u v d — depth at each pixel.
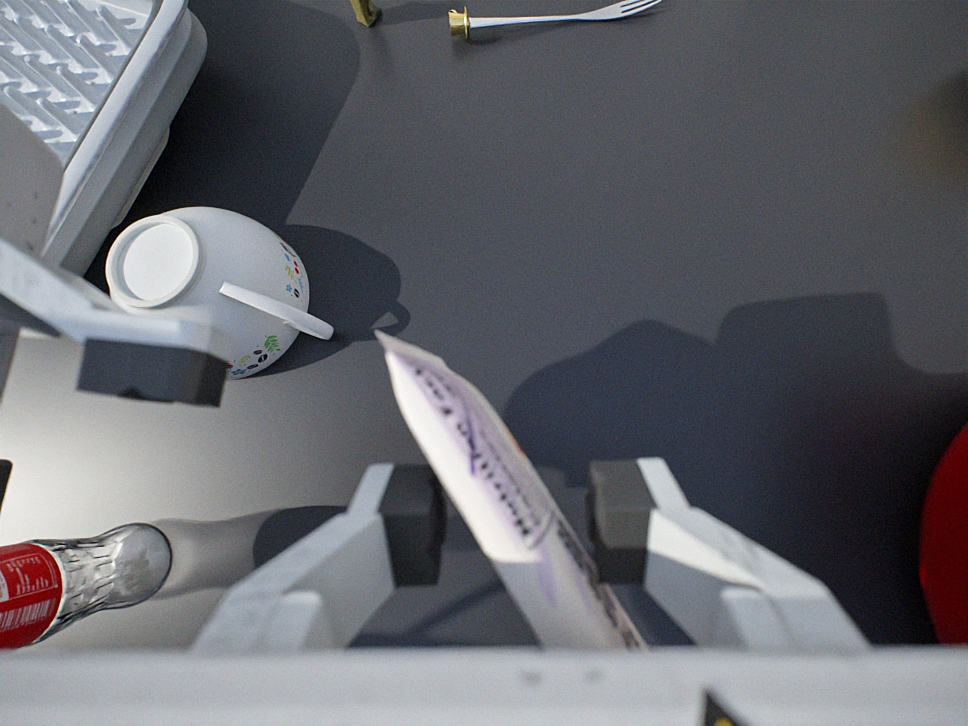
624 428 0.300
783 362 0.301
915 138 0.323
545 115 0.351
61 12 0.338
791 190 0.323
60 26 0.355
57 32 0.320
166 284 0.268
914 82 0.332
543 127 0.349
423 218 0.342
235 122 0.372
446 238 0.337
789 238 0.317
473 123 0.354
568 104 0.351
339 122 0.364
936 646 0.263
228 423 0.323
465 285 0.329
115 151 0.313
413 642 0.285
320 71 0.375
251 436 0.319
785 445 0.290
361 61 0.374
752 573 0.063
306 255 0.343
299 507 0.307
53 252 0.300
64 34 0.353
